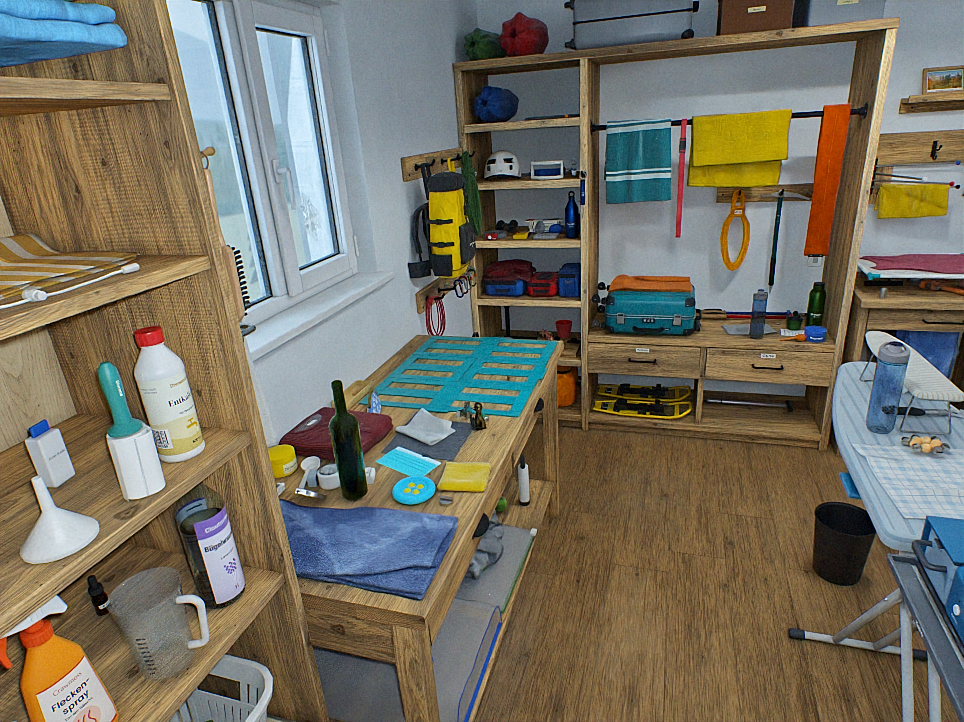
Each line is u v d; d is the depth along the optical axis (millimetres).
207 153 965
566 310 3887
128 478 869
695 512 2820
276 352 1808
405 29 2533
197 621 1079
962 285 2896
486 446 1789
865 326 2897
